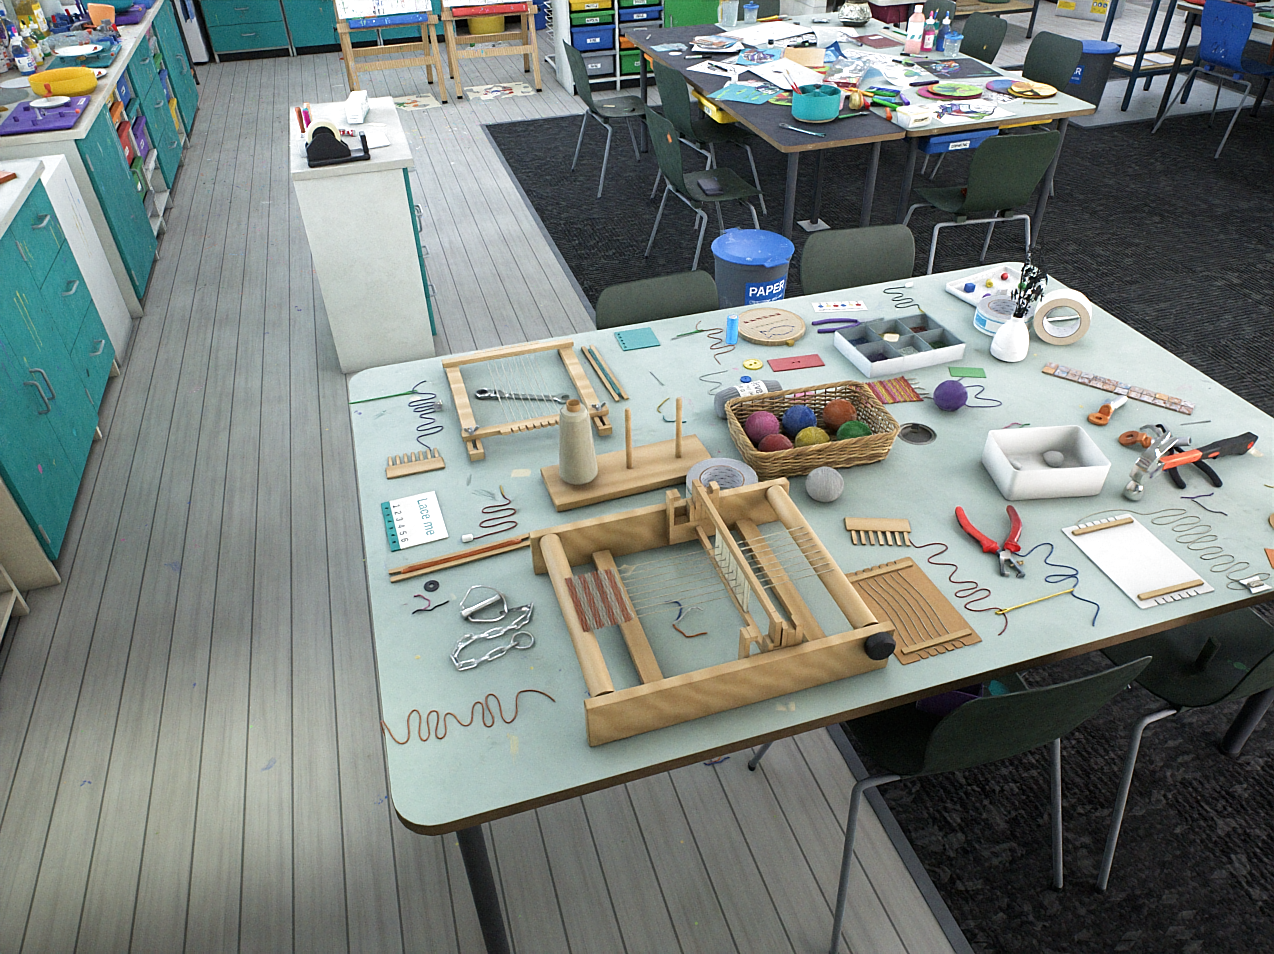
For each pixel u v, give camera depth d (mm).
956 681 1319
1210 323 3516
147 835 1889
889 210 4495
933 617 1410
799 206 4562
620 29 6114
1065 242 4145
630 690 1208
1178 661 1664
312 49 7394
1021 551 1529
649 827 1878
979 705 1217
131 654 2287
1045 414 1852
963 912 1724
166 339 3600
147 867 1832
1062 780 1944
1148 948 1664
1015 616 1412
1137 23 7636
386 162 2956
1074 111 3626
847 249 2467
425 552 1560
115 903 1774
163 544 2619
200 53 7121
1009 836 1844
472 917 1737
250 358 3465
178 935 1722
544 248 4221
